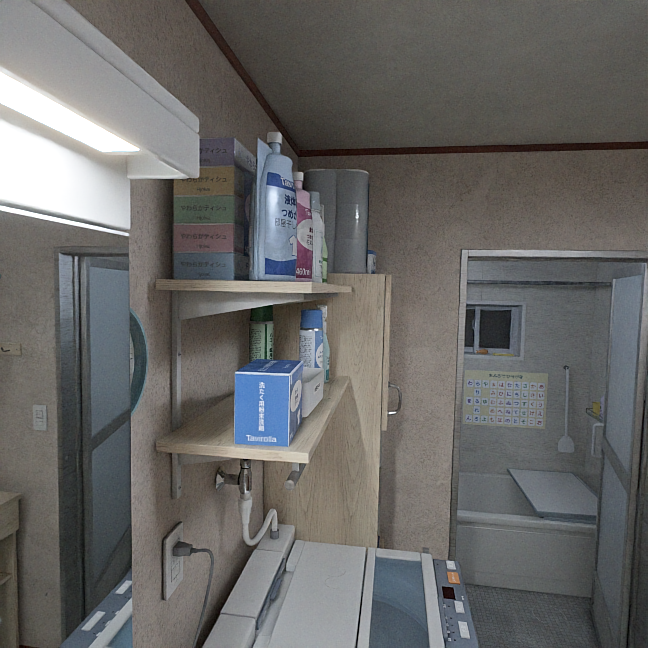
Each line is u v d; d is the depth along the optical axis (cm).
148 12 76.8
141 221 76.6
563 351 344.2
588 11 94.3
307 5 94.3
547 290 343.1
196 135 41.1
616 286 248.8
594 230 178.1
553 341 344.8
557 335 344.1
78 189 36.2
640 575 190.6
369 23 100.2
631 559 196.3
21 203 30.8
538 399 348.9
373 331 146.6
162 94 35.0
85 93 26.4
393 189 188.5
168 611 90.5
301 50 112.1
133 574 77.6
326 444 151.3
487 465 358.0
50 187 33.2
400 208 188.6
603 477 257.9
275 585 117.6
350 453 150.3
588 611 269.7
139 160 42.1
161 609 87.7
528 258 190.4
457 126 161.3
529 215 181.3
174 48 85.9
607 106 141.6
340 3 93.4
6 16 21.0
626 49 108.6
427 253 188.1
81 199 36.5
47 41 23.5
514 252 182.5
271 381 78.9
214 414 98.7
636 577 192.2
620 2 91.2
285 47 110.9
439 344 189.8
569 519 283.1
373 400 148.0
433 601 115.5
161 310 84.1
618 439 226.3
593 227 178.1
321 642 101.3
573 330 342.2
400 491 196.2
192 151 40.4
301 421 94.0
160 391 84.7
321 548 138.1
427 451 193.4
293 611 110.9
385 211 189.5
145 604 81.8
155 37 79.2
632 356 207.2
